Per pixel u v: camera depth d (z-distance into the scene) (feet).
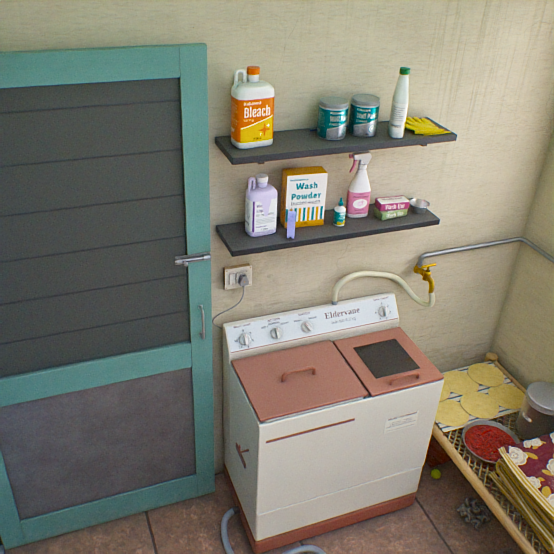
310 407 7.599
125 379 7.914
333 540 9.087
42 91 5.867
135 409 8.274
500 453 8.086
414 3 7.066
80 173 6.397
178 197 6.926
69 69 5.805
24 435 7.846
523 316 9.955
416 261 9.156
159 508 9.427
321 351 8.494
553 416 8.668
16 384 7.376
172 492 9.327
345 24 6.905
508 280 10.103
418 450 8.814
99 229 6.789
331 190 7.978
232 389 8.373
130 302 7.409
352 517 9.088
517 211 9.363
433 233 8.989
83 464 8.451
